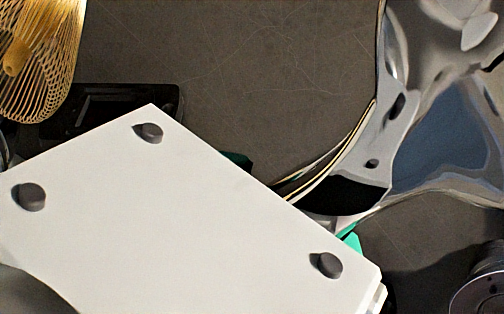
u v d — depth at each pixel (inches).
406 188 5.77
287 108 13.99
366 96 13.27
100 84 14.58
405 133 5.59
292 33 12.58
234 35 12.92
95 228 4.24
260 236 4.97
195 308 4.02
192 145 5.70
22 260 3.68
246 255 4.70
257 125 14.54
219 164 5.62
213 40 13.12
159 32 13.25
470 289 14.59
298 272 4.78
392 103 5.56
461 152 5.43
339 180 5.99
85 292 3.72
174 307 3.94
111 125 5.42
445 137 5.45
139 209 4.63
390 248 16.60
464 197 5.58
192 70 13.80
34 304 3.22
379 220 15.91
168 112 13.71
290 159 15.08
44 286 3.37
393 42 5.38
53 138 13.63
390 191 5.83
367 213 6.01
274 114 14.20
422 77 5.36
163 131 5.70
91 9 13.16
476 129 5.29
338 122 13.95
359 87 13.15
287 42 12.76
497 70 4.97
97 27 13.48
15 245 3.76
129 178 4.89
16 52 9.10
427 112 5.44
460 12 4.96
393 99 5.55
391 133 5.65
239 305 4.21
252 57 13.22
